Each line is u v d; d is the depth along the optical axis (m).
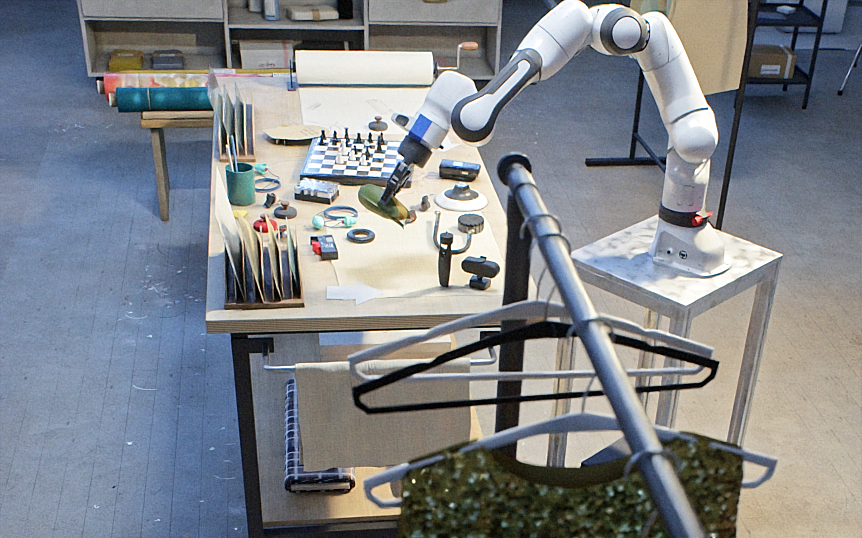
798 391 4.567
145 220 5.418
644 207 5.888
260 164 3.551
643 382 3.807
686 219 3.162
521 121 6.756
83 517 3.694
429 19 6.717
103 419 4.127
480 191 3.564
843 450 4.259
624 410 1.016
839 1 8.462
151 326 4.658
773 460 1.269
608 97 7.182
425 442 3.072
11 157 5.898
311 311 2.909
